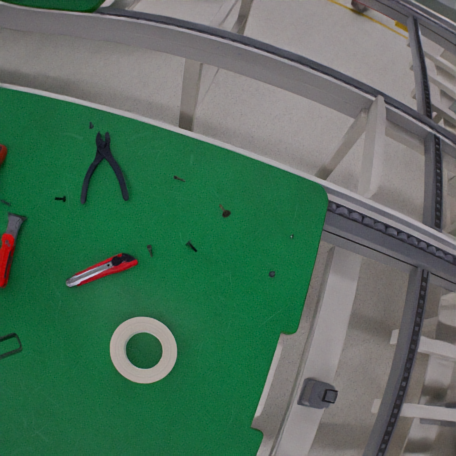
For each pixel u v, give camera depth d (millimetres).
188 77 1285
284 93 2014
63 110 882
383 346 1632
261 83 2014
